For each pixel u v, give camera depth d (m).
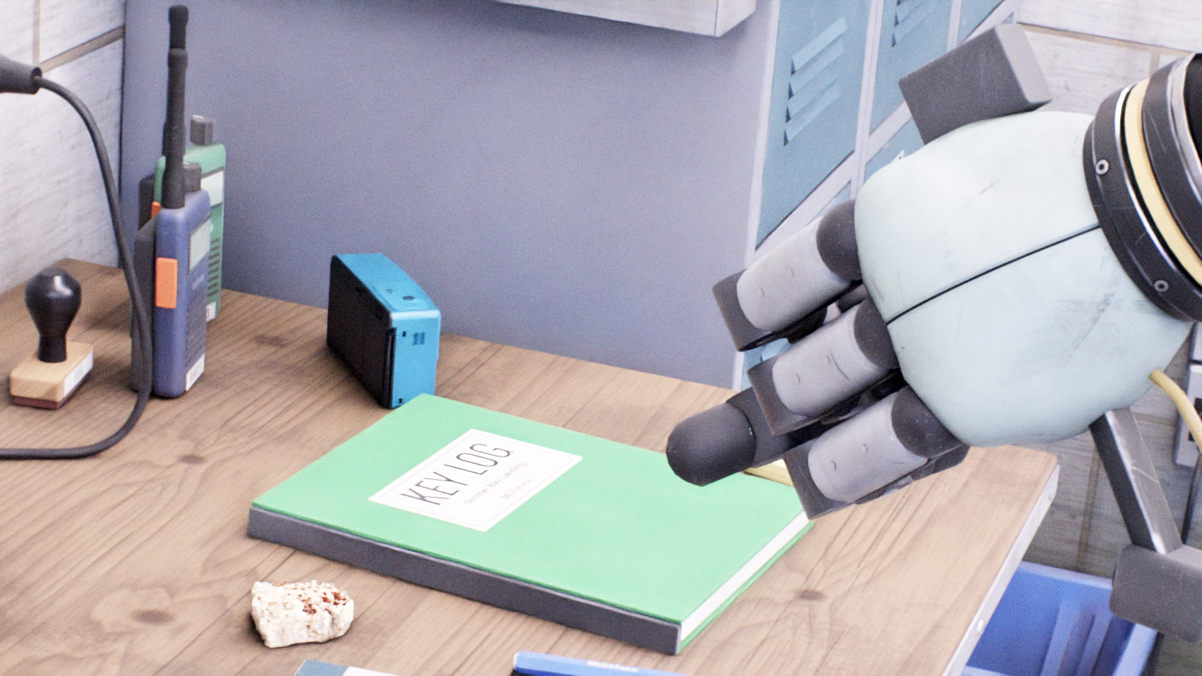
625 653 1.450
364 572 1.513
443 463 1.607
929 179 0.673
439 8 1.875
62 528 1.532
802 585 1.541
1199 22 2.958
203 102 1.955
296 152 1.943
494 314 1.933
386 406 1.725
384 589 1.496
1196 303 0.654
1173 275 0.649
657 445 1.706
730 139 1.838
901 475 0.697
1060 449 3.159
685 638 1.466
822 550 1.585
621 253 1.888
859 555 1.582
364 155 1.927
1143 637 3.034
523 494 1.576
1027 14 3.017
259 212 1.967
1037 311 0.656
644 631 1.454
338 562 1.522
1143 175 0.645
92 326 1.814
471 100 1.889
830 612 1.512
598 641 1.460
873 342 0.680
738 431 0.774
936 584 1.554
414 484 1.577
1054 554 3.200
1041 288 0.654
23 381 1.677
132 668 1.391
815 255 0.692
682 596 1.473
